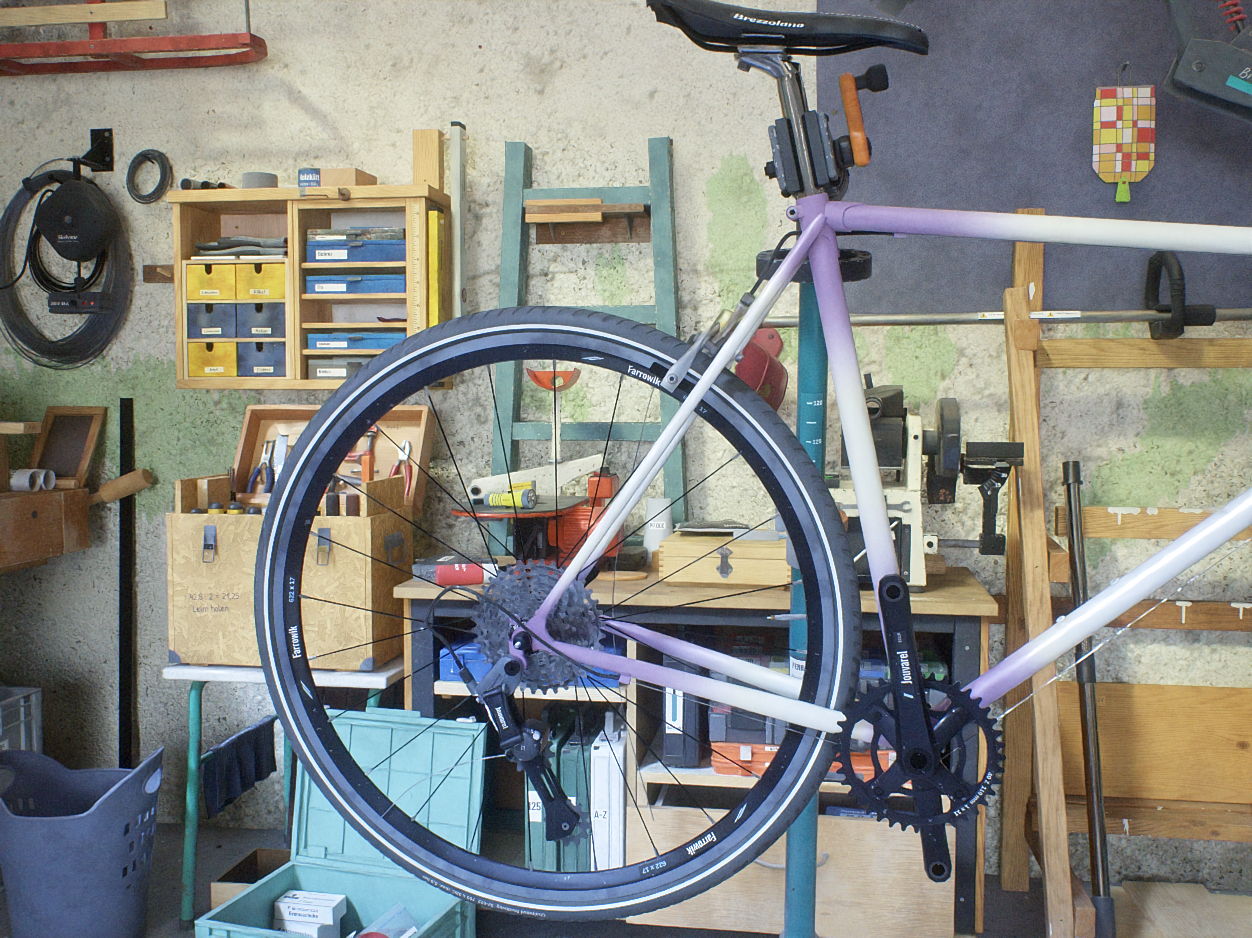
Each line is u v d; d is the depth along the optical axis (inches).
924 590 91.73
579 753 93.14
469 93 113.36
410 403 116.03
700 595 89.21
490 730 110.00
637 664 49.76
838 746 49.10
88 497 117.48
